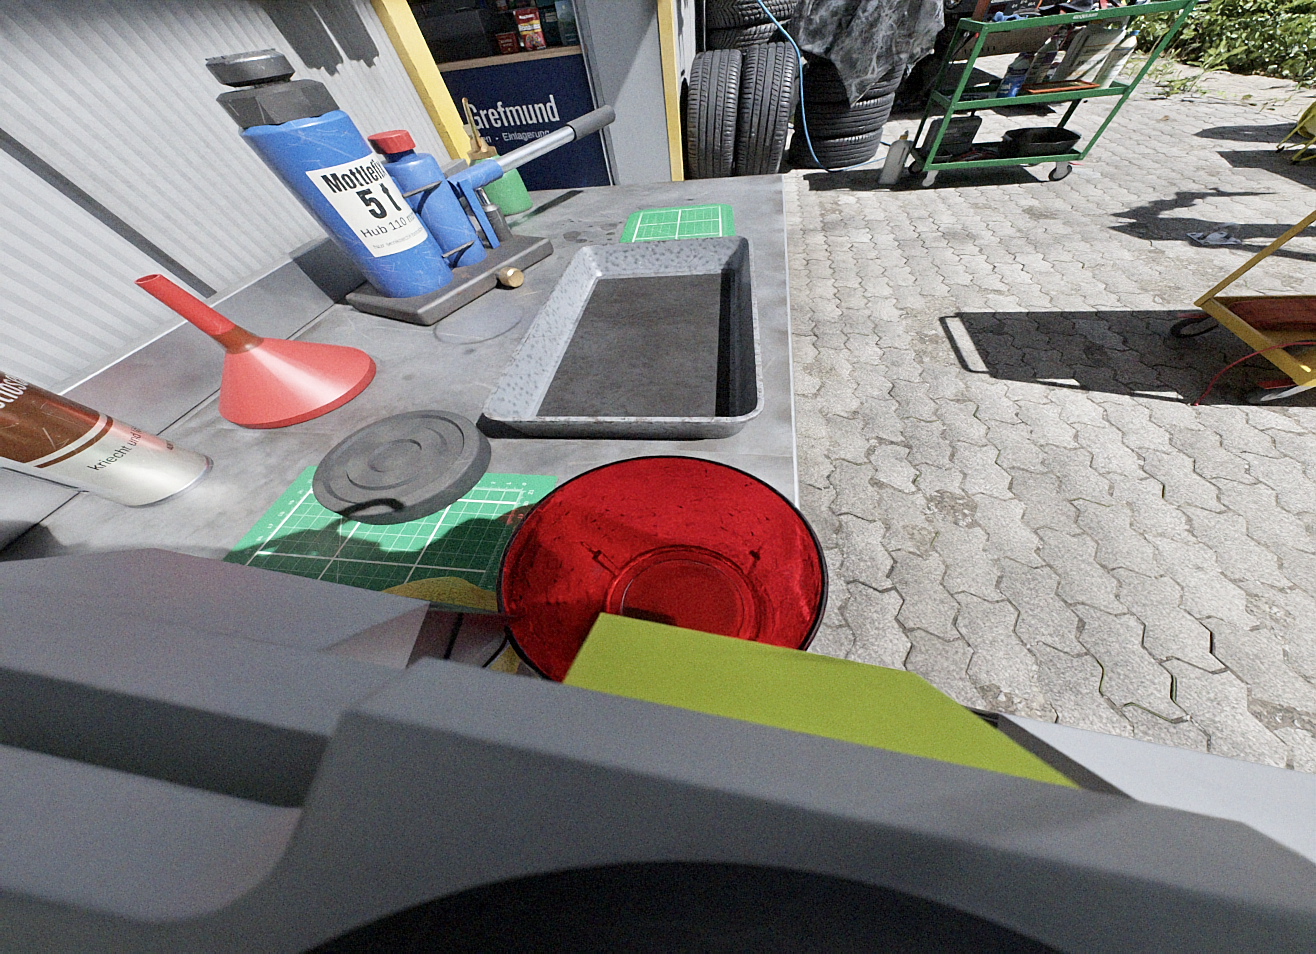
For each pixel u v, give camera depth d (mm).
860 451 1215
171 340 325
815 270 1981
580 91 2331
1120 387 1277
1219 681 765
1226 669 778
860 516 1072
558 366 325
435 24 2226
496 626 90
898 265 1930
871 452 1210
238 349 293
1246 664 779
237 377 298
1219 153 2431
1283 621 819
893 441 1229
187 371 336
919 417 1281
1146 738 722
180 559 56
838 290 1837
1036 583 915
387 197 334
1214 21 4302
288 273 404
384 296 404
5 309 275
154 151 335
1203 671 778
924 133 3324
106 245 315
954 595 916
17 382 212
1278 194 2012
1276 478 1023
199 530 252
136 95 323
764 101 2306
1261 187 2082
